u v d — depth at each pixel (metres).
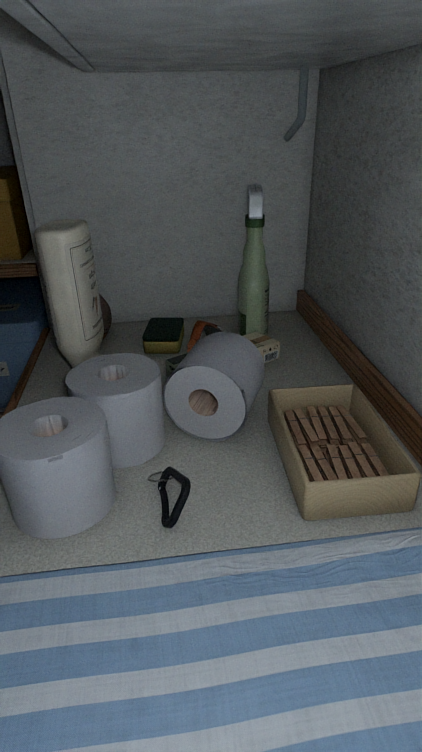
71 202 0.856
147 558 0.450
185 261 0.934
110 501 0.506
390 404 0.618
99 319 0.696
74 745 0.315
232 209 0.898
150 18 0.342
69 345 0.665
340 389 0.630
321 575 0.425
